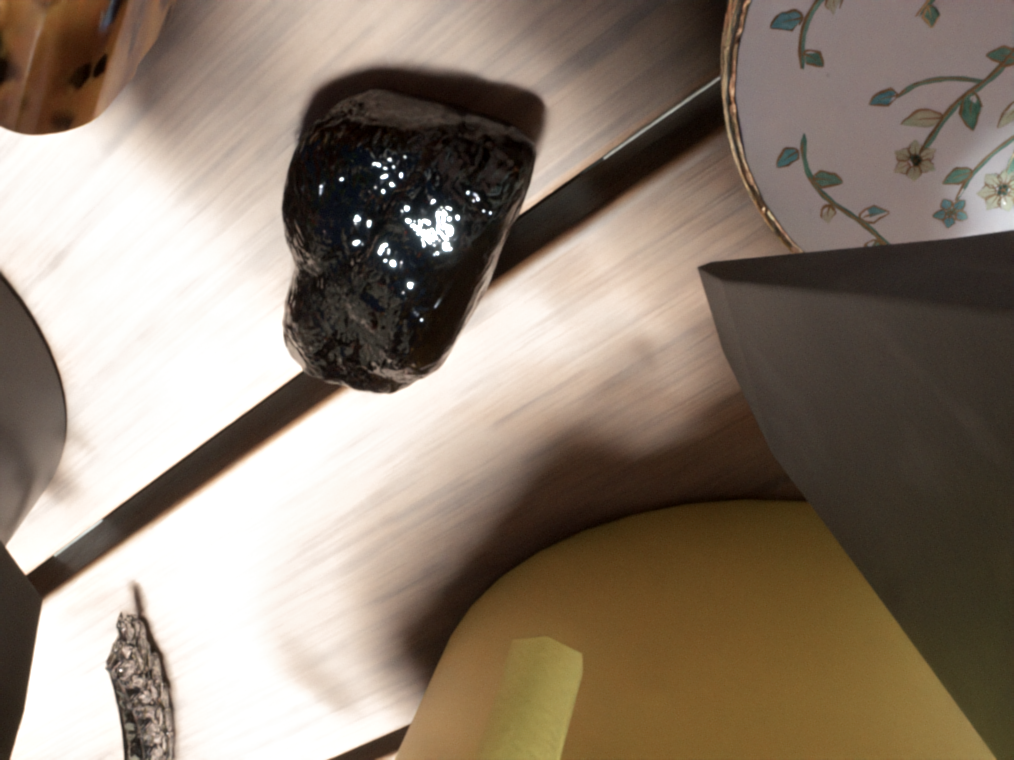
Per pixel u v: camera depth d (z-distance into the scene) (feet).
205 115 0.532
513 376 0.611
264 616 0.763
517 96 0.510
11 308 0.605
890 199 0.414
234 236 0.573
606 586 0.605
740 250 0.547
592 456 0.640
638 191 0.535
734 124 0.407
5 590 0.390
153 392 0.646
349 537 0.704
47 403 0.635
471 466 0.655
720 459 0.631
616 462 0.641
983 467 0.199
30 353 0.616
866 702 0.496
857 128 0.398
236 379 0.633
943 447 0.214
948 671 0.267
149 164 0.552
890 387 0.228
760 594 0.564
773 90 0.394
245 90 0.521
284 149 0.539
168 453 0.676
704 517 0.629
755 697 0.501
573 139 0.520
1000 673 0.233
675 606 0.568
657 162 0.535
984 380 0.184
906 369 0.216
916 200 0.413
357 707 0.817
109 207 0.570
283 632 0.771
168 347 0.624
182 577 0.747
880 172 0.407
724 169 0.521
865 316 0.225
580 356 0.598
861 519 0.286
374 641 0.766
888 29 0.373
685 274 0.559
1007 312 0.167
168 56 0.514
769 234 0.539
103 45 0.401
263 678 0.808
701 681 0.517
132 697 0.770
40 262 0.596
